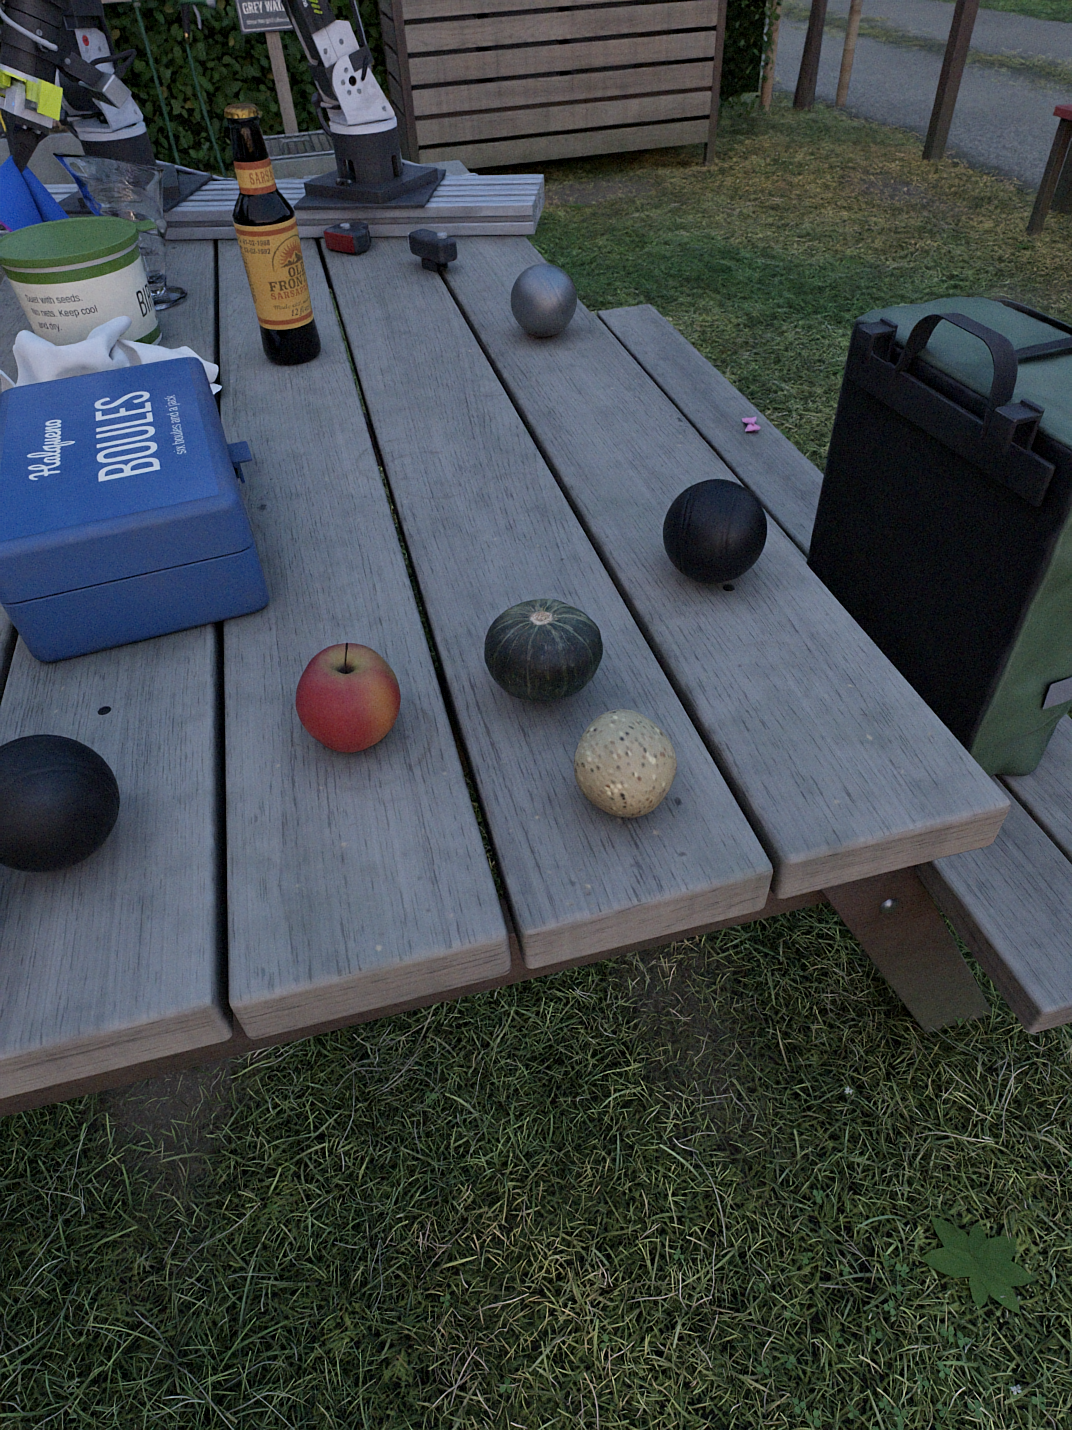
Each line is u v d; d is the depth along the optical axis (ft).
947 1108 3.605
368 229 4.110
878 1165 3.426
